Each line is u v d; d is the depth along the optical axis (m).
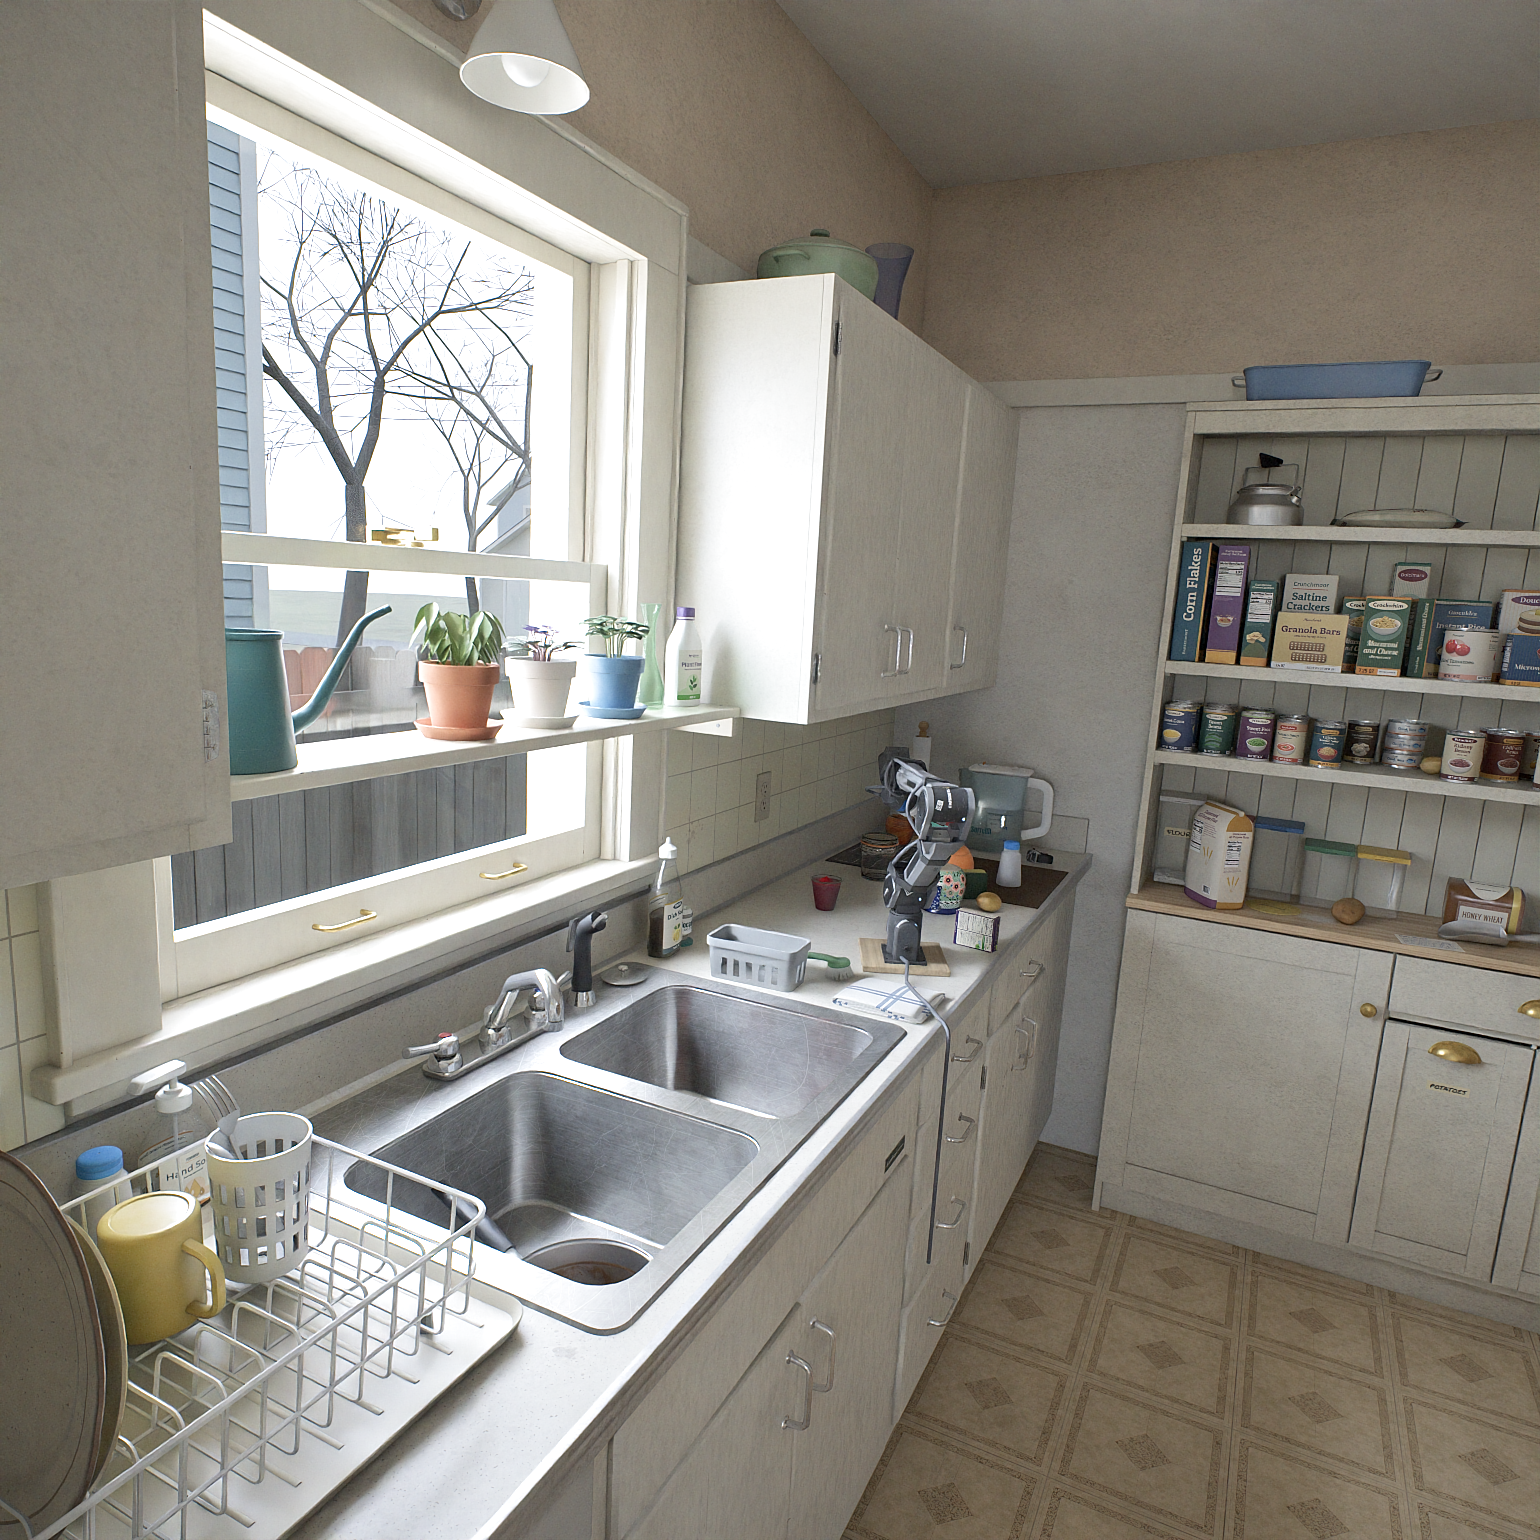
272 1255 0.965
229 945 1.271
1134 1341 2.330
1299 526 2.411
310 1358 0.909
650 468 1.841
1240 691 2.763
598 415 1.839
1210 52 2.155
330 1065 1.360
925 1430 2.046
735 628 1.912
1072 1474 1.961
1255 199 2.608
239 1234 1.017
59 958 1.022
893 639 2.189
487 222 1.569
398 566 1.434
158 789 0.785
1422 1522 1.897
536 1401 0.882
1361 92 2.281
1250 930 2.544
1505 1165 2.371
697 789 2.164
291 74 1.168
